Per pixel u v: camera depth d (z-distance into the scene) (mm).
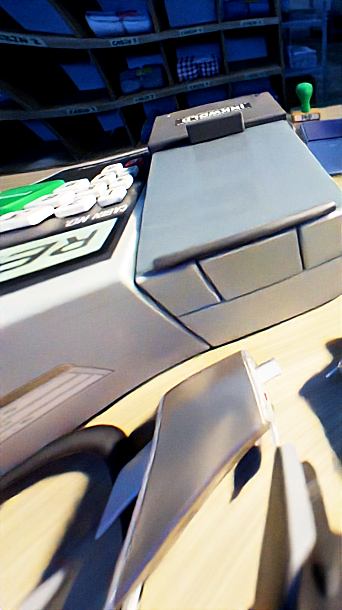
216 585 98
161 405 111
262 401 113
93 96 1186
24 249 102
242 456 113
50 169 324
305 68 2225
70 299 79
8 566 107
